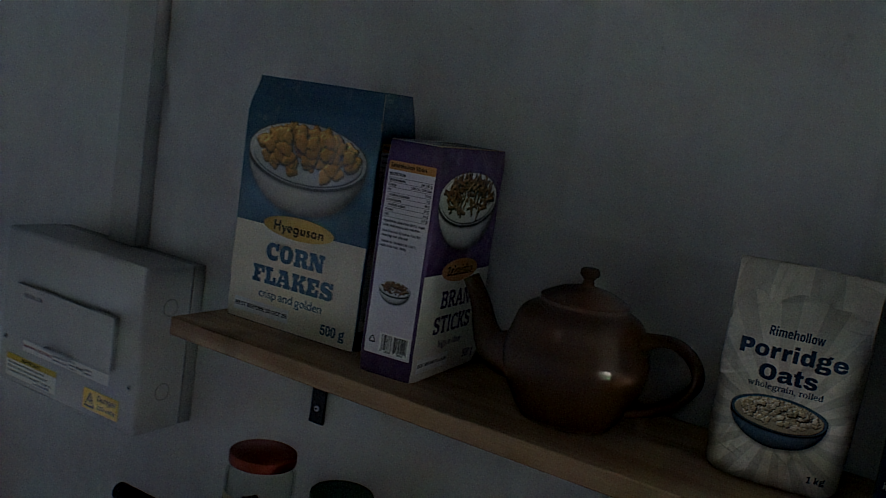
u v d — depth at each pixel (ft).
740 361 2.571
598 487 2.537
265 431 4.111
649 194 3.108
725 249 2.983
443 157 2.902
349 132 3.224
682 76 3.026
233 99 4.101
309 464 3.983
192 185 4.269
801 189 2.849
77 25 4.642
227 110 4.124
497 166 3.269
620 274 3.179
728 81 2.948
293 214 3.371
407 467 3.707
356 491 3.564
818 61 2.802
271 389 4.077
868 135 2.740
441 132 3.532
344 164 3.243
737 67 2.931
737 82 2.934
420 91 3.573
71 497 4.885
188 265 4.157
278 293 3.430
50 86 4.784
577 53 3.218
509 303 3.417
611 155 3.172
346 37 3.748
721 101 2.964
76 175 4.712
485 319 2.997
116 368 4.100
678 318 3.079
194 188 4.263
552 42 3.266
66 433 4.877
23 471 5.101
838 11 2.765
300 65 3.885
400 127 3.248
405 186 2.963
